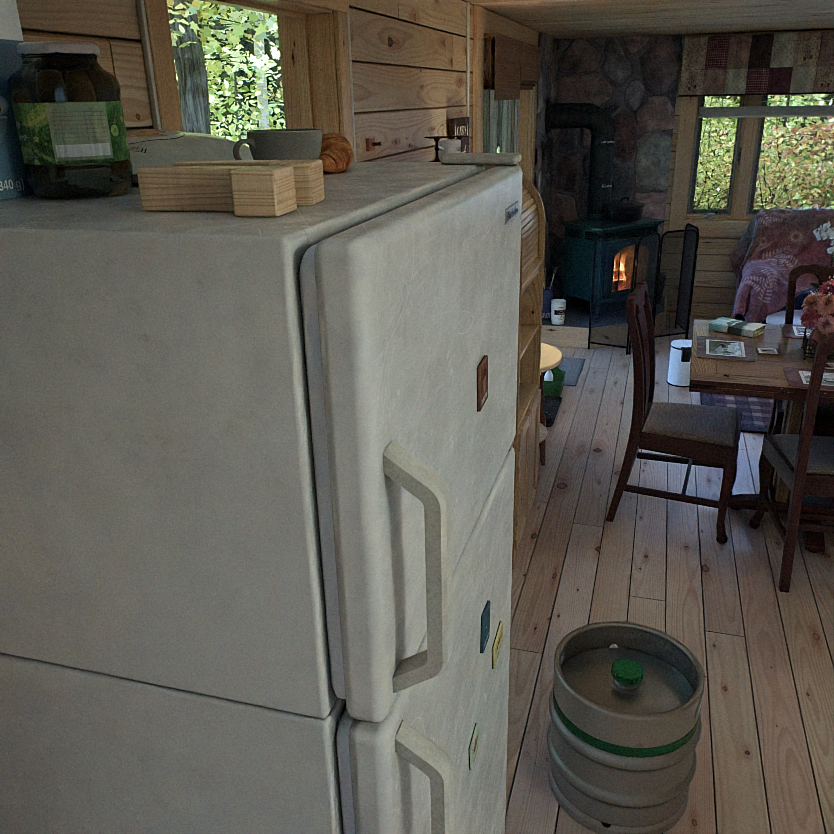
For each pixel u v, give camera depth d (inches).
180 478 29.44
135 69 56.44
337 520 28.18
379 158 106.54
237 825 36.06
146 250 26.24
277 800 34.64
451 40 134.69
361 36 96.21
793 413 130.64
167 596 31.92
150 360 27.84
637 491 136.34
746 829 81.18
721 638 109.51
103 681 34.99
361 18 95.71
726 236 254.28
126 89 55.70
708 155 251.39
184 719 34.40
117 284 27.06
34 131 34.33
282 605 30.34
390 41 106.09
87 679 35.25
